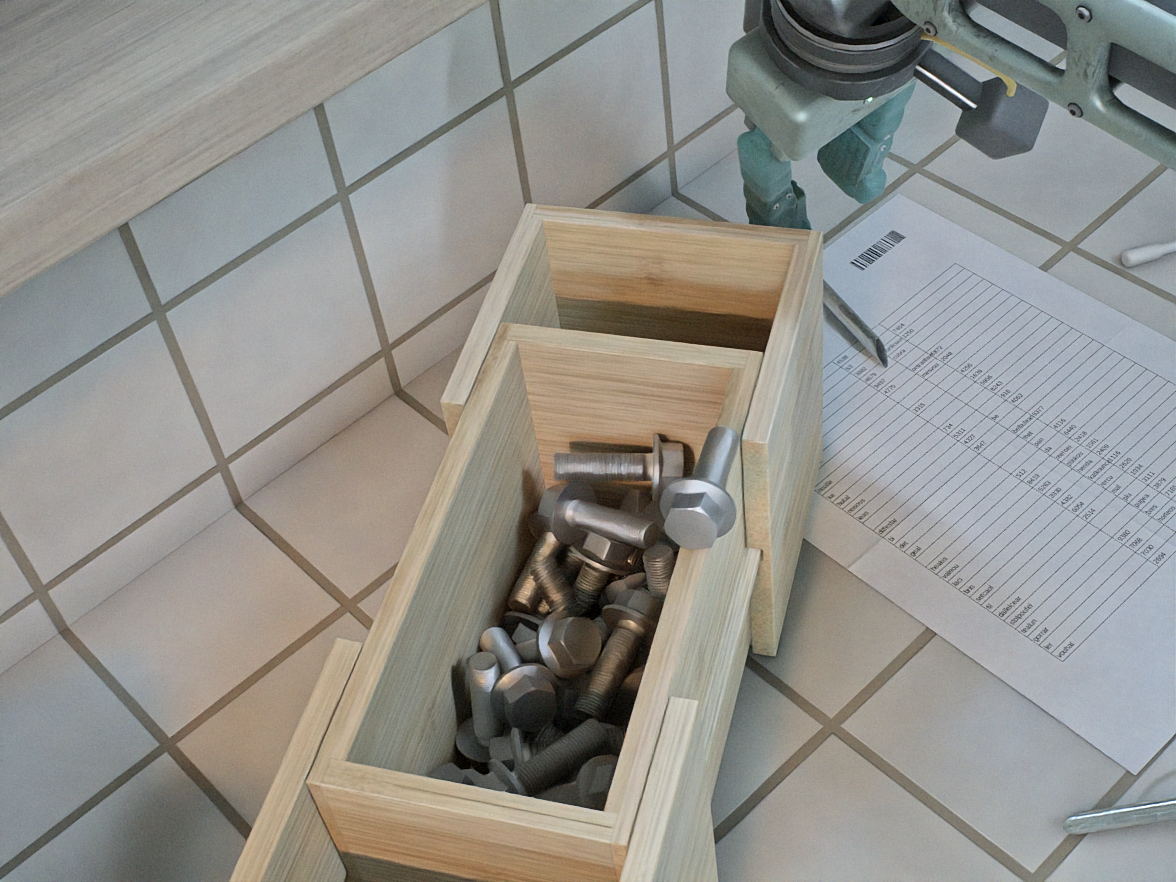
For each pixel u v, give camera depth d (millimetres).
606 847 496
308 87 433
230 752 695
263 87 423
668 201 902
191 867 660
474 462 610
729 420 601
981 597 703
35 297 644
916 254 850
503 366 633
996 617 695
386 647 551
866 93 637
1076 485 738
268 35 427
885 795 647
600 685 611
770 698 682
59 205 398
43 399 673
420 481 785
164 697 718
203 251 692
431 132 750
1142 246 824
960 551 720
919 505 740
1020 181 880
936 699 673
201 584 758
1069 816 632
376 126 724
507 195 809
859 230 867
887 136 747
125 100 415
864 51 617
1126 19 480
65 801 688
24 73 428
